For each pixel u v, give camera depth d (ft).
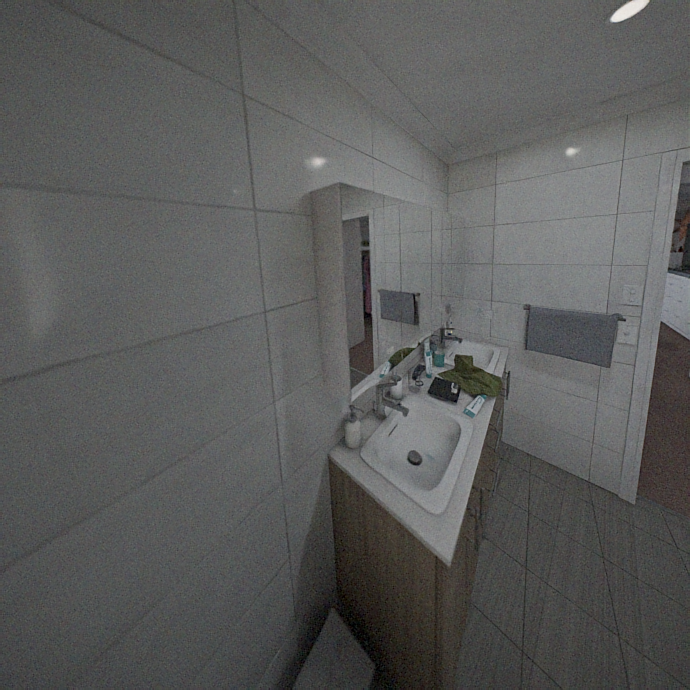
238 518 2.023
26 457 1.149
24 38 1.087
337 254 2.283
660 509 4.302
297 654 2.655
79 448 1.283
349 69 2.767
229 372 1.902
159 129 1.483
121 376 1.401
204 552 1.818
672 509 4.290
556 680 2.686
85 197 1.256
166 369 1.572
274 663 2.405
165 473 1.596
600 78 3.314
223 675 1.986
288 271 2.302
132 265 1.414
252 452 2.096
